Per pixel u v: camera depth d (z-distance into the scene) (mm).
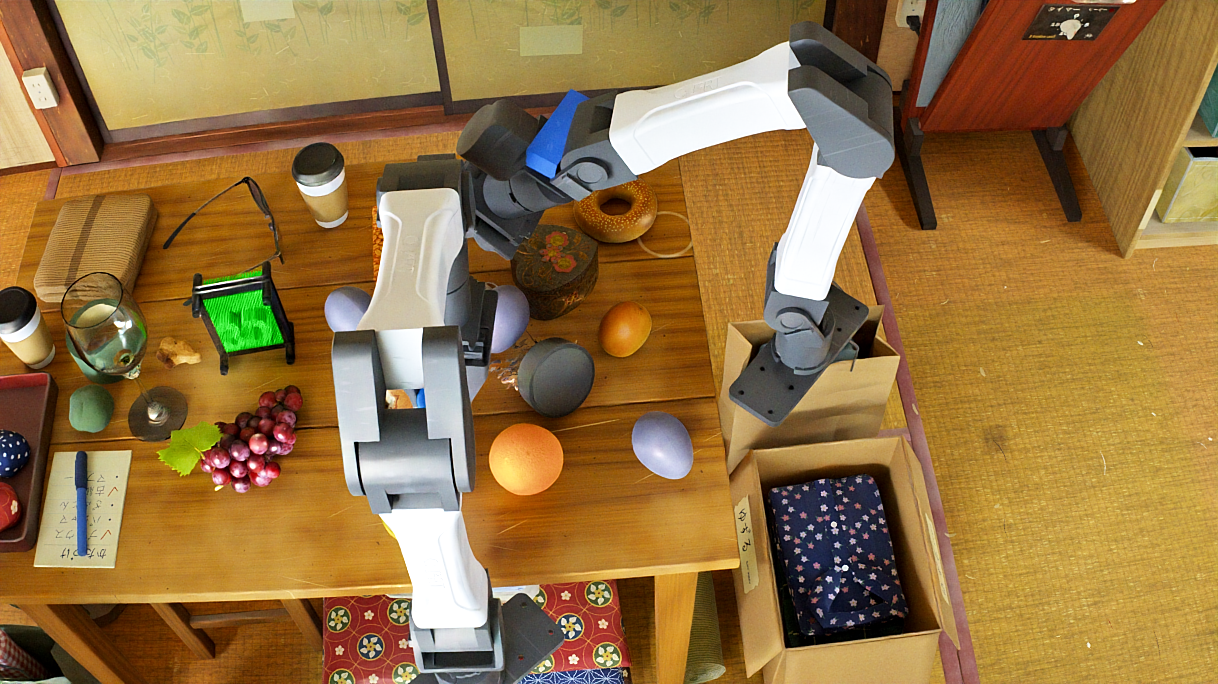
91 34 2321
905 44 2486
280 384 1358
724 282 2304
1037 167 2464
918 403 2136
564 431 1313
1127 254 2301
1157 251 2327
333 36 2414
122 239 1440
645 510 1256
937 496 2026
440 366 821
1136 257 2319
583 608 1756
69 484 1281
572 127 1120
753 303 2274
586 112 1119
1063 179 2396
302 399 1293
